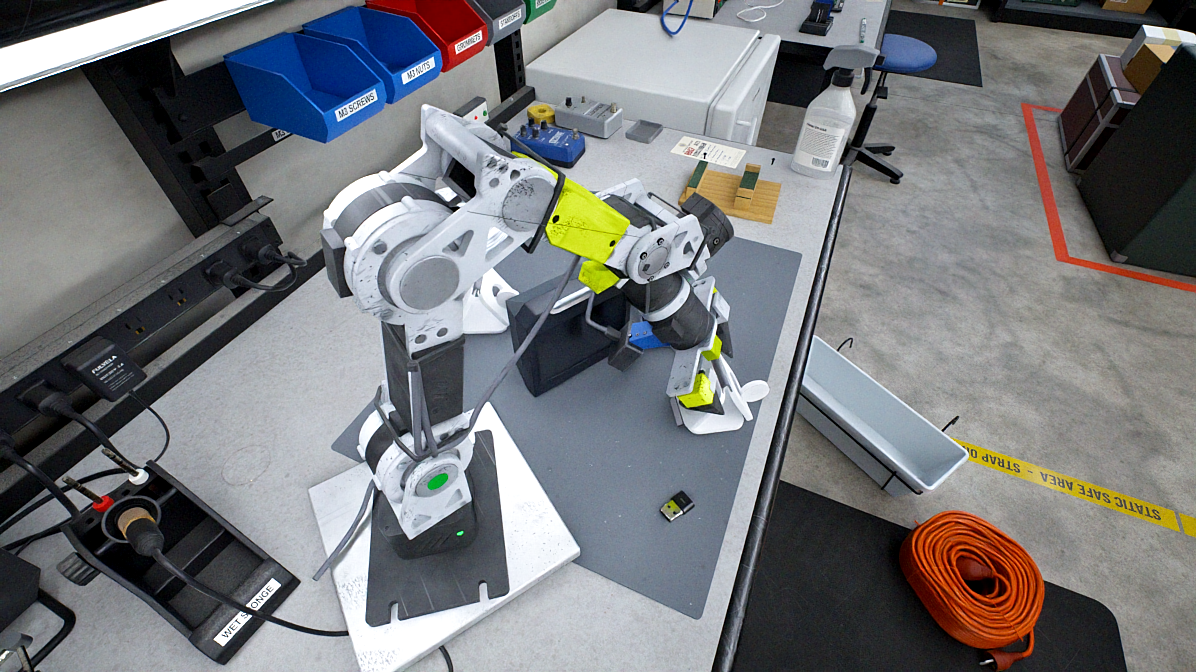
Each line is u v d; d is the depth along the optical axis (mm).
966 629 1122
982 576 1203
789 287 813
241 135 822
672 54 1379
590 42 1437
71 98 626
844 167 1066
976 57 3581
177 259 642
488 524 530
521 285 813
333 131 639
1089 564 1289
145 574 510
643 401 665
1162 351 1767
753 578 524
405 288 298
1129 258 2057
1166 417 1585
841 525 1350
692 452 615
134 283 612
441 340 357
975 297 1945
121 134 681
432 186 353
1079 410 1601
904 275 2028
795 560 1289
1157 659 1151
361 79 687
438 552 509
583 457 610
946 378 1683
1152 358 1745
